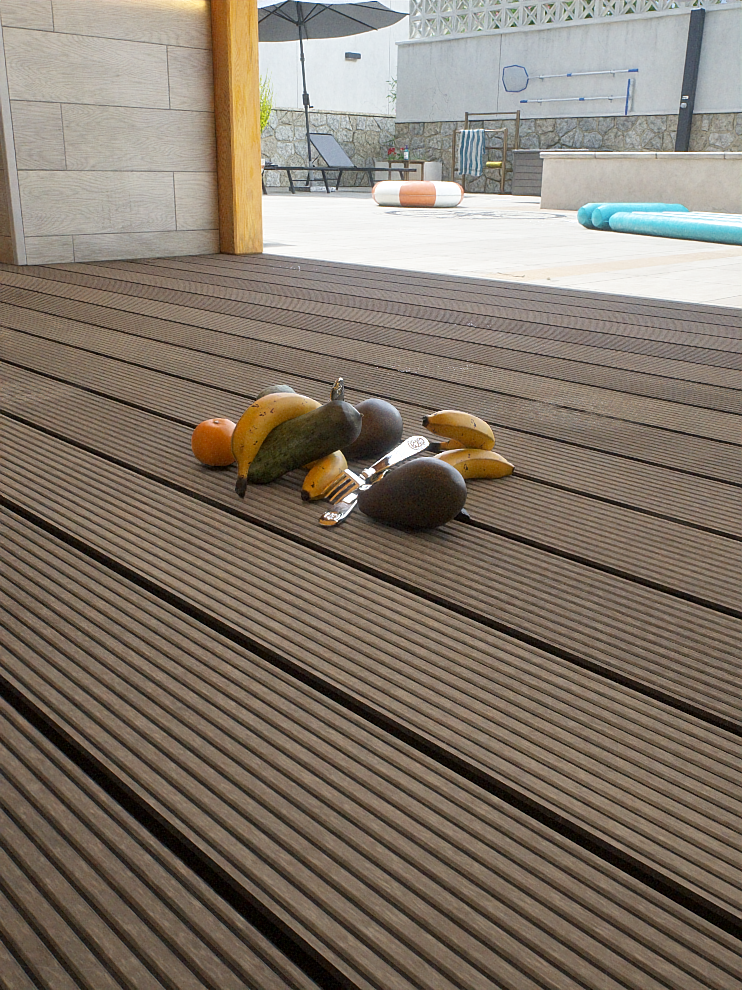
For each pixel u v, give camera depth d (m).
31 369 1.568
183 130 3.418
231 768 0.536
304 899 0.441
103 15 3.105
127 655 0.658
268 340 1.856
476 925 0.427
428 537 0.877
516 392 1.452
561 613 0.730
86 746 0.554
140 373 1.544
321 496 0.962
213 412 1.313
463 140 13.117
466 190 13.669
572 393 1.450
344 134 16.192
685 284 2.883
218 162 3.545
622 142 11.900
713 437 1.221
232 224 3.570
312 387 1.468
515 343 1.861
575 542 0.869
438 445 1.133
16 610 0.721
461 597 0.755
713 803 0.515
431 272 3.111
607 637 0.694
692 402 1.406
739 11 10.559
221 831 0.485
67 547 0.841
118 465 1.071
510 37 12.751
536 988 0.395
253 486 1.013
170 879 0.452
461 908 0.437
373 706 0.600
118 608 0.731
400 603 0.745
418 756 0.550
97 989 0.391
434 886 0.450
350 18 12.875
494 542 0.867
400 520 0.879
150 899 0.439
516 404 1.381
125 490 0.990
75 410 1.309
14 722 0.579
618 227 5.239
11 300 2.340
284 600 0.747
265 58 15.032
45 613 0.717
